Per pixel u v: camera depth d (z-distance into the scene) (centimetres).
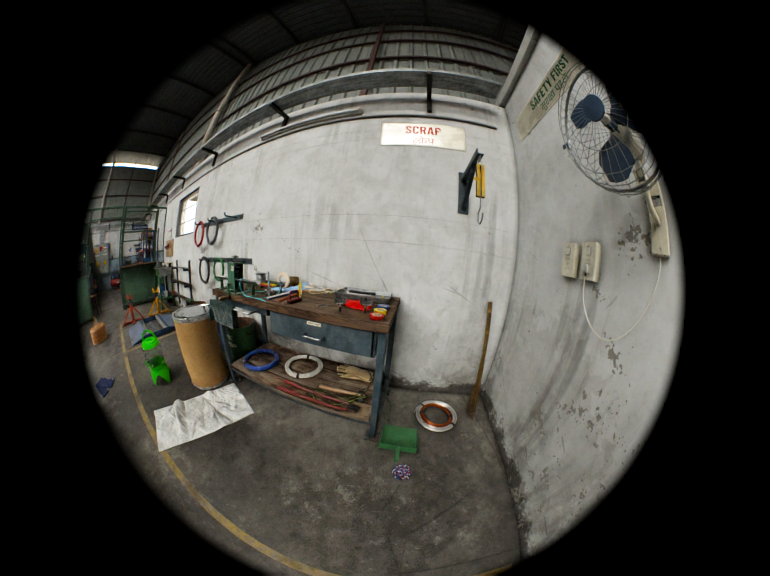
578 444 23.5
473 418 111.5
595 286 39.7
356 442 91.4
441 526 33.1
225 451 54.3
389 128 113.7
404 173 120.3
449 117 100.2
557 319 64.3
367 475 68.0
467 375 138.2
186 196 182.5
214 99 158.6
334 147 125.2
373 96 108.1
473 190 112.8
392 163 120.3
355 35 88.7
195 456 37.2
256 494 37.7
